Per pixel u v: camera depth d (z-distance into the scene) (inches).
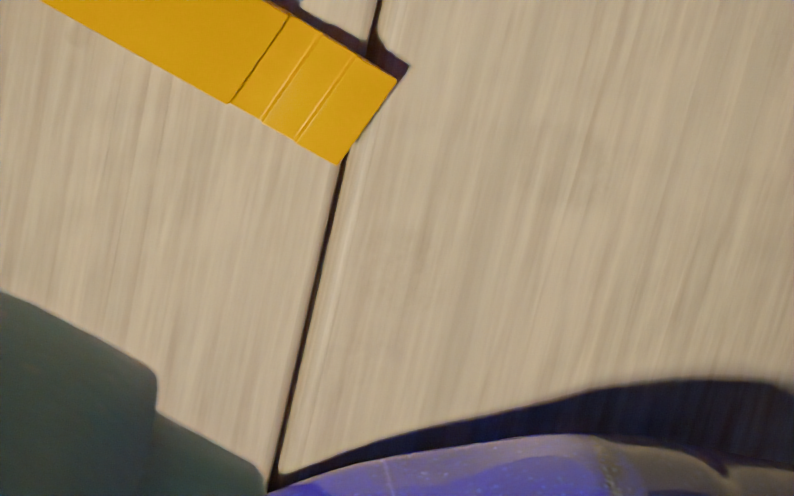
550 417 14.17
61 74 12.26
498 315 13.74
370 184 13.10
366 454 13.90
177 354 13.21
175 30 12.14
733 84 13.51
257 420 13.56
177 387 13.30
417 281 13.47
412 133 13.03
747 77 13.51
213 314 13.16
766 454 14.80
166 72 12.43
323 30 12.59
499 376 13.93
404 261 13.38
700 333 14.22
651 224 13.77
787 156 13.84
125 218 12.74
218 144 12.70
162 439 2.03
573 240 13.66
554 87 13.17
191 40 12.19
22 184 12.47
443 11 12.75
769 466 13.89
